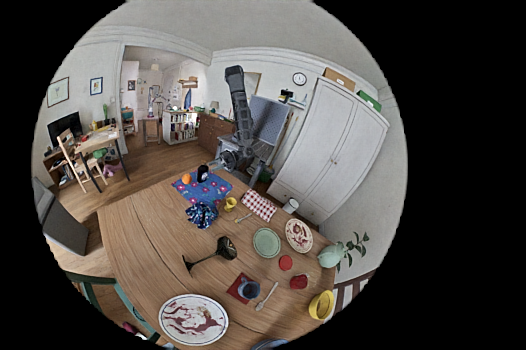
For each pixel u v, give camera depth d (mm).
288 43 723
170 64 2719
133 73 1679
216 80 2165
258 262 282
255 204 503
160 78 3697
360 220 397
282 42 765
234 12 401
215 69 2043
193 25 717
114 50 486
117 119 1314
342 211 803
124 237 240
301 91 1194
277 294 163
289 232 391
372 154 399
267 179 1916
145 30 549
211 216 381
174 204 434
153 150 2106
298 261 268
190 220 373
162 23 524
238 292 178
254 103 1216
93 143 643
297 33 423
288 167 1334
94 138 724
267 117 1195
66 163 524
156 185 493
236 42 1176
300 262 262
